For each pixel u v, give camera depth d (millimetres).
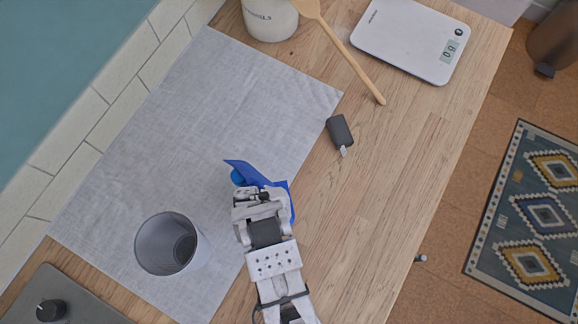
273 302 359
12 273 614
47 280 610
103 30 139
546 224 1538
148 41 646
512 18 1750
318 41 772
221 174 676
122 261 625
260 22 710
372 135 703
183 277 617
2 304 603
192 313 599
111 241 636
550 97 1741
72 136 590
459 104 725
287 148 693
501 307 1437
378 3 783
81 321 590
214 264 624
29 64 118
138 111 717
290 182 671
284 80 740
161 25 657
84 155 639
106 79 598
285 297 361
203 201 660
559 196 1577
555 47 1664
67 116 560
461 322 1420
